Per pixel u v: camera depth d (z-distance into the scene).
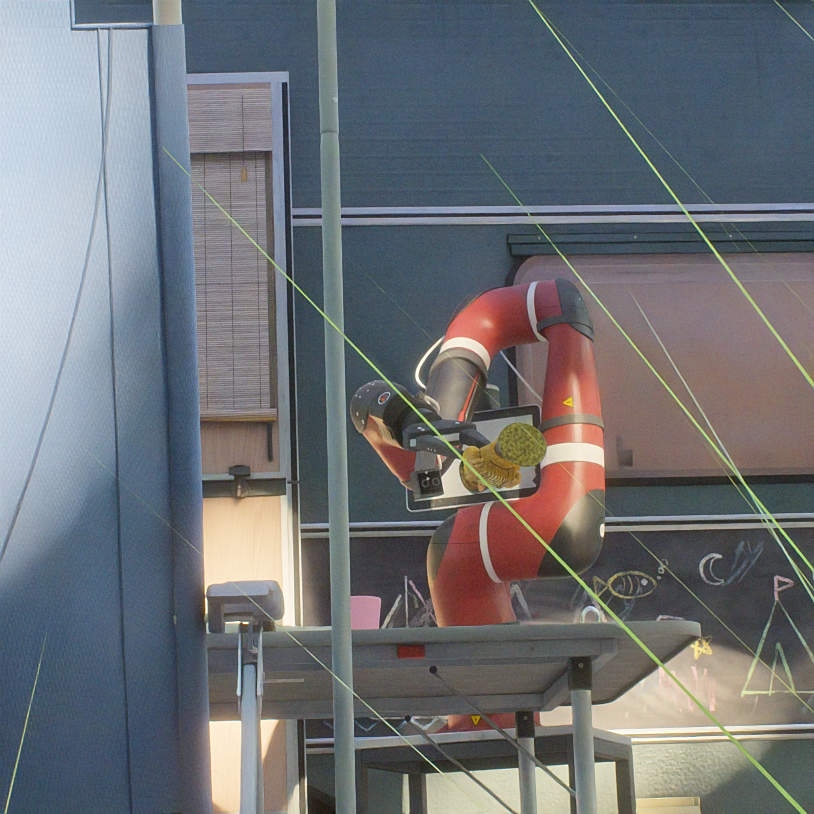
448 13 4.843
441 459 3.447
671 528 4.589
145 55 1.709
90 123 1.712
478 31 4.838
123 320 1.741
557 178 4.767
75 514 1.735
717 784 4.471
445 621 3.641
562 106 4.809
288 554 4.430
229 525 4.441
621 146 4.797
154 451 1.755
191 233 1.729
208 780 1.761
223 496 4.452
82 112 1.709
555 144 4.787
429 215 4.719
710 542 4.594
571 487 3.541
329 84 2.203
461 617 3.621
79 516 1.736
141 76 1.712
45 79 1.702
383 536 4.544
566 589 4.546
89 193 1.724
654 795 4.455
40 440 1.727
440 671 2.951
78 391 1.736
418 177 4.744
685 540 4.591
